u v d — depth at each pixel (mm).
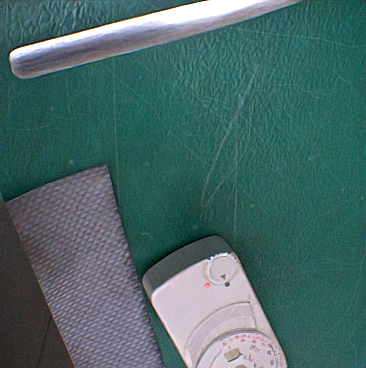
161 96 235
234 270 239
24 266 94
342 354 293
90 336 256
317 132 255
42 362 93
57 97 225
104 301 253
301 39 242
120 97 231
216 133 244
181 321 242
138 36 221
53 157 231
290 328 281
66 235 238
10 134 225
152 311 261
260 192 257
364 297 286
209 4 221
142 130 237
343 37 246
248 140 249
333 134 257
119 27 219
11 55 215
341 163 262
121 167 239
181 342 244
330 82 250
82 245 242
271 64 242
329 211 268
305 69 246
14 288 89
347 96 254
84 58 220
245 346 251
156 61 230
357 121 258
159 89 234
